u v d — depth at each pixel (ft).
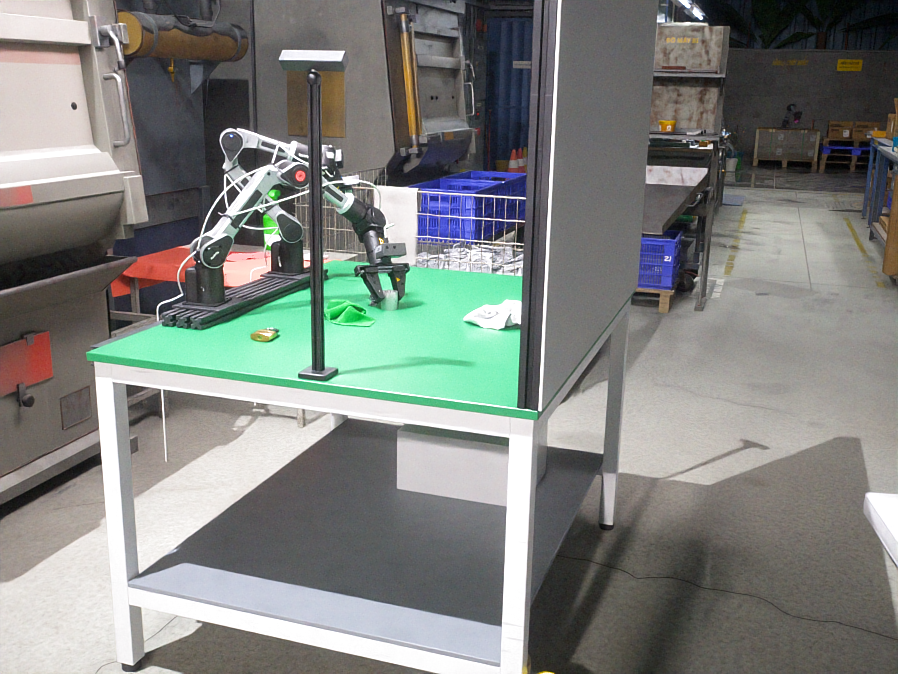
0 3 8.470
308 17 17.275
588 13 5.723
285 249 8.714
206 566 7.288
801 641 7.863
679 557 9.219
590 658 7.560
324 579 7.140
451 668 6.299
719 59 19.162
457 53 20.128
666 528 9.818
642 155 8.586
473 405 5.759
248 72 17.900
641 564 9.067
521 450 5.764
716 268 24.056
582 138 5.941
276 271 8.825
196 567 7.270
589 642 7.777
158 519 9.749
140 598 7.028
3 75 8.499
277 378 6.158
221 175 18.597
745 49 58.682
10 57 8.574
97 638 7.670
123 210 9.649
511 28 45.093
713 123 19.487
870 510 9.774
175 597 6.922
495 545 7.728
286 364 6.435
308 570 7.265
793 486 10.934
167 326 7.335
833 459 11.764
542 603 8.344
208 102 18.309
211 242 7.371
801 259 25.625
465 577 7.217
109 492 6.881
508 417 5.740
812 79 57.976
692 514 10.155
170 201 15.140
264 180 7.552
